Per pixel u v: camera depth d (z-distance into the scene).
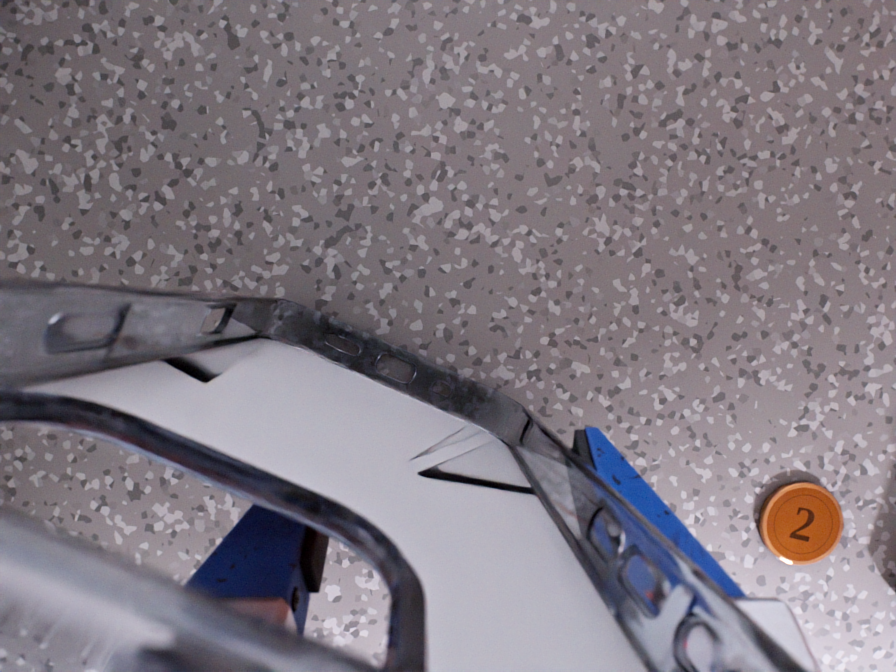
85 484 0.173
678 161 0.175
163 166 0.170
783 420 0.180
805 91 0.176
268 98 0.170
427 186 0.173
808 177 0.177
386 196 0.172
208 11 0.168
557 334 0.176
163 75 0.169
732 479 0.180
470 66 0.172
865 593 0.183
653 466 0.179
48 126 0.168
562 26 0.172
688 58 0.174
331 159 0.171
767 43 0.175
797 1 0.175
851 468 0.181
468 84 0.172
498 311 0.175
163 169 0.170
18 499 0.172
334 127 0.171
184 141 0.170
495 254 0.174
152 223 0.170
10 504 0.172
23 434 0.171
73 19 0.167
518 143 0.173
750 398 0.179
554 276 0.175
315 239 0.172
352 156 0.172
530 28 0.172
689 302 0.177
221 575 0.092
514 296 0.175
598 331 0.176
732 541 0.181
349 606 0.177
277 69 0.170
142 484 0.173
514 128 0.173
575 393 0.177
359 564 0.177
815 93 0.176
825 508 0.179
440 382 0.175
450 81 0.172
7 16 0.166
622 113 0.174
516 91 0.173
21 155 0.168
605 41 0.173
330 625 0.177
